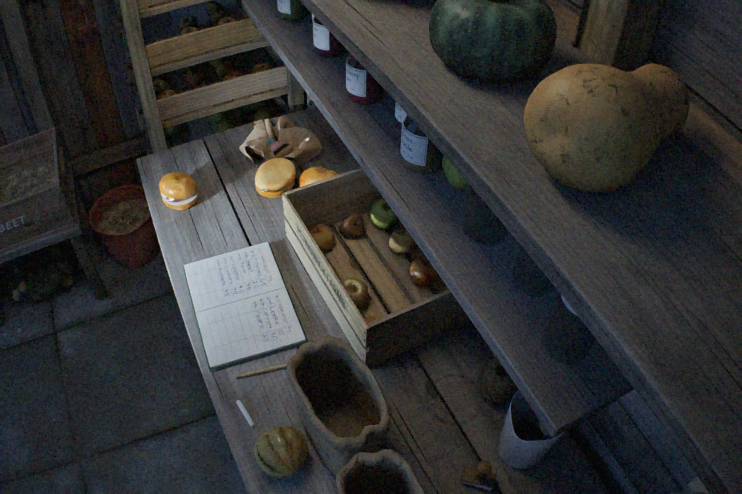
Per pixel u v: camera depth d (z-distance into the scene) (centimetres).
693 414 37.0
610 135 44.6
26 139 210.0
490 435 110.1
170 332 226.8
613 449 102.5
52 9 191.7
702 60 60.9
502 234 88.7
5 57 194.3
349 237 143.0
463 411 113.7
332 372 107.2
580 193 52.1
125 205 248.1
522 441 95.5
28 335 222.5
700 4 57.8
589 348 75.1
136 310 233.3
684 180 54.0
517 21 57.0
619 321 42.6
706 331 41.8
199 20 178.0
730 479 33.3
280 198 152.9
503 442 102.9
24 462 184.8
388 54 67.5
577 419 68.4
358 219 142.0
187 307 129.4
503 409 113.9
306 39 127.7
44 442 191.1
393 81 63.7
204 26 174.9
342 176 136.3
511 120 59.2
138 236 234.0
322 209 140.6
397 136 104.0
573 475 103.8
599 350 74.8
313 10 78.5
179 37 156.8
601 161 45.9
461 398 115.7
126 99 235.1
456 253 86.0
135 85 181.9
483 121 58.9
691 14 59.7
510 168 54.1
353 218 141.5
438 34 61.4
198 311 127.3
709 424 36.3
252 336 123.4
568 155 47.2
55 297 236.3
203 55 164.1
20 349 217.6
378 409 97.9
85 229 251.5
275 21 134.1
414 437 110.0
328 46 119.5
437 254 85.8
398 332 115.2
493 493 102.0
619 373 72.3
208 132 199.7
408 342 120.0
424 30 71.9
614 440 101.6
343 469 85.8
